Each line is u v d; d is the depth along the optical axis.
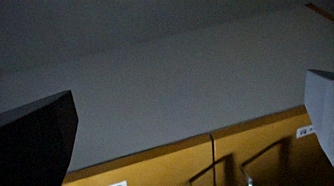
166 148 0.557
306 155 0.640
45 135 0.091
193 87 0.670
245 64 0.712
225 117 0.598
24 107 0.091
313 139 0.625
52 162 0.094
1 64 0.757
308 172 0.665
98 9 0.757
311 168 0.662
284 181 0.658
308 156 0.643
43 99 0.099
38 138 0.088
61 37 0.764
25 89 0.720
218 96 0.642
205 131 0.577
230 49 0.761
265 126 0.578
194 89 0.665
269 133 0.588
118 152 0.560
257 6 0.857
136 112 0.630
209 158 0.578
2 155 0.075
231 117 0.596
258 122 0.582
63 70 0.762
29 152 0.084
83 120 0.628
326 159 0.661
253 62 0.715
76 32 0.768
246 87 0.655
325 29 0.786
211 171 0.593
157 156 0.547
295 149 0.624
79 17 0.754
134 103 0.651
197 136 0.571
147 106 0.640
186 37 0.819
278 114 0.593
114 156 0.554
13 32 0.732
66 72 0.754
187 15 0.819
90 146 0.576
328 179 0.692
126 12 0.777
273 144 0.603
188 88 0.670
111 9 0.764
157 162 0.551
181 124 0.595
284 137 0.602
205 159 0.576
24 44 0.750
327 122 0.094
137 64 0.751
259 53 0.738
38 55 0.769
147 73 0.722
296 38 0.769
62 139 0.099
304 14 0.849
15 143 0.079
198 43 0.793
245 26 0.832
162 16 0.804
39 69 0.774
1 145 0.074
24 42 0.748
